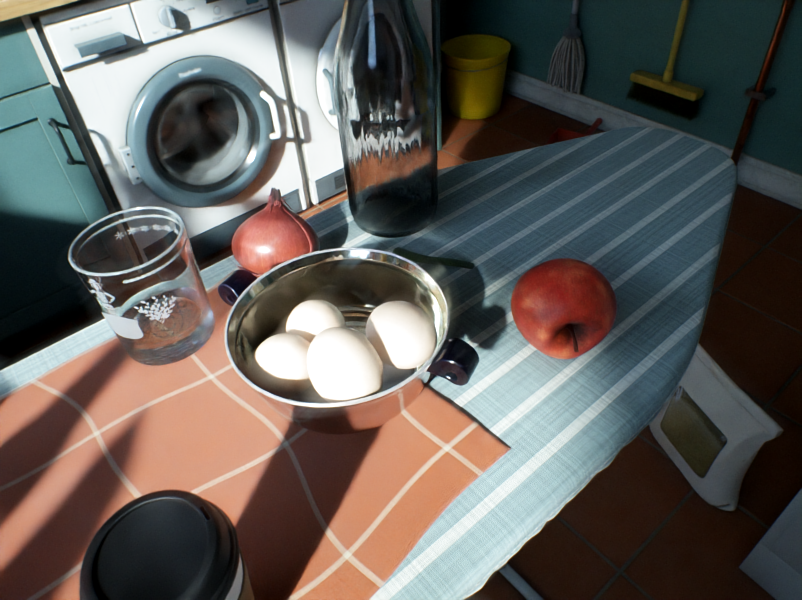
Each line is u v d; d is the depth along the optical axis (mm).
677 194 593
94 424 425
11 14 1285
